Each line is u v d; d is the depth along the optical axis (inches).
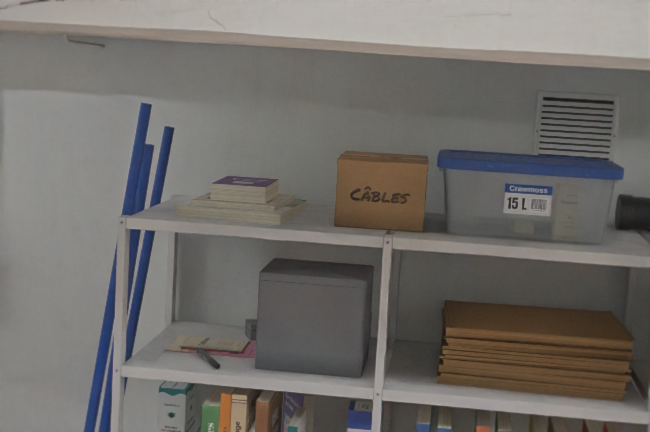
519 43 61.34
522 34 61.24
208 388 116.89
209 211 97.78
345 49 65.82
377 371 95.06
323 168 112.62
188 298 115.97
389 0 61.81
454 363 97.50
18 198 116.90
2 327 118.85
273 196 103.46
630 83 107.99
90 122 114.97
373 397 95.51
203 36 64.13
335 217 97.78
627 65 61.75
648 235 103.98
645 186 108.99
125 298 97.73
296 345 98.50
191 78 113.14
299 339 98.40
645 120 108.24
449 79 110.04
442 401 94.77
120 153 114.98
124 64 113.81
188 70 113.08
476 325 98.53
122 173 115.21
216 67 112.70
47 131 115.65
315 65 111.47
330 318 97.83
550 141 109.09
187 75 113.16
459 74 109.86
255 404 102.65
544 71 108.84
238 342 106.39
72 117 115.14
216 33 63.62
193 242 115.18
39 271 117.59
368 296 100.16
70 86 114.77
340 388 95.72
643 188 109.04
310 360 98.51
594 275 110.62
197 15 63.33
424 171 96.61
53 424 119.47
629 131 108.55
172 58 113.13
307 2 62.41
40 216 116.85
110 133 114.86
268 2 62.69
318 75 111.55
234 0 62.92
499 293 111.98
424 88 110.44
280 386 96.34
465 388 96.94
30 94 115.39
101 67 114.14
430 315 113.10
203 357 101.03
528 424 113.23
